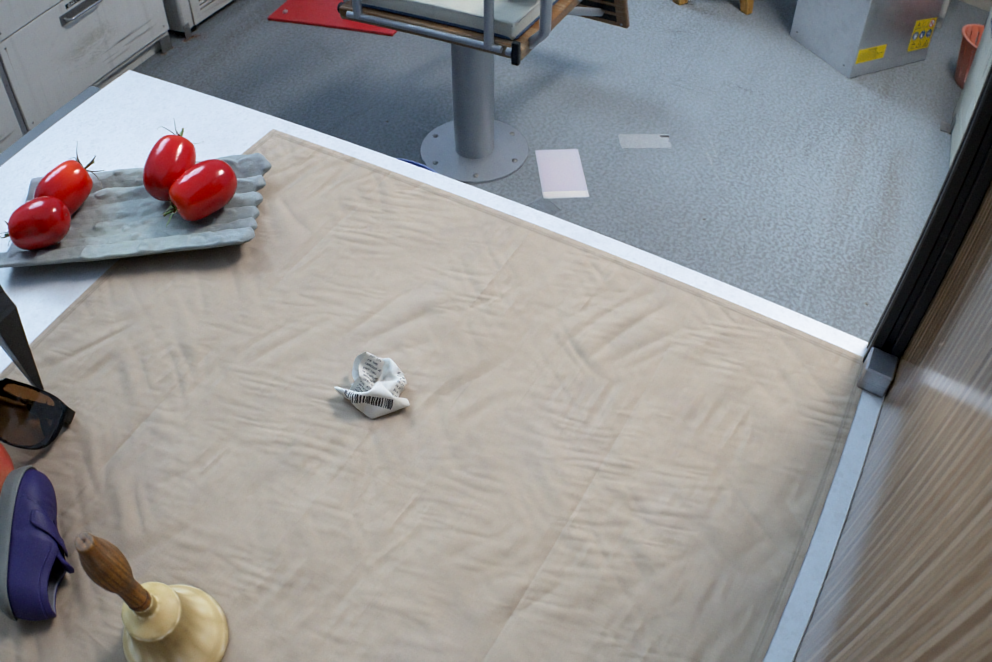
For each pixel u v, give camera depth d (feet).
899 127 7.862
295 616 1.818
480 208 2.732
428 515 1.998
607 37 8.829
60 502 1.991
